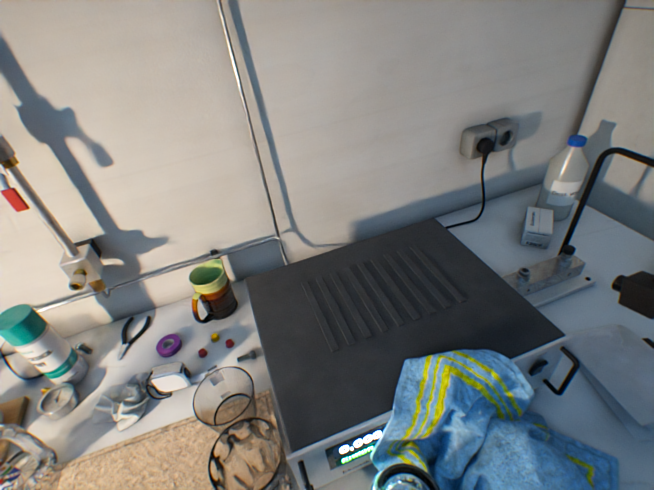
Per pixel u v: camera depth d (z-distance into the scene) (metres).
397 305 0.628
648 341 0.627
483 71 0.834
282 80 0.696
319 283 0.689
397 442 0.532
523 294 0.772
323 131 0.786
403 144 0.877
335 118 0.778
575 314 0.745
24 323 0.644
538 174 1.109
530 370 0.562
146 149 0.686
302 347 0.584
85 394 0.736
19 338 0.648
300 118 0.752
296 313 0.641
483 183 0.957
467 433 0.512
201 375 0.731
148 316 0.874
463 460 0.492
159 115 0.659
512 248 0.918
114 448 0.639
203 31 0.608
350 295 0.659
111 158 0.674
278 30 0.645
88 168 0.671
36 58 0.556
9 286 0.751
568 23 0.837
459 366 0.502
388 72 0.759
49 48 0.555
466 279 0.656
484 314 0.592
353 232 0.989
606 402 0.605
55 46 0.556
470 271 0.670
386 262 0.716
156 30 0.586
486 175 1.035
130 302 0.875
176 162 0.718
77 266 0.686
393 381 0.520
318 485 0.541
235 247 0.885
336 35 0.682
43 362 0.694
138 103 0.637
